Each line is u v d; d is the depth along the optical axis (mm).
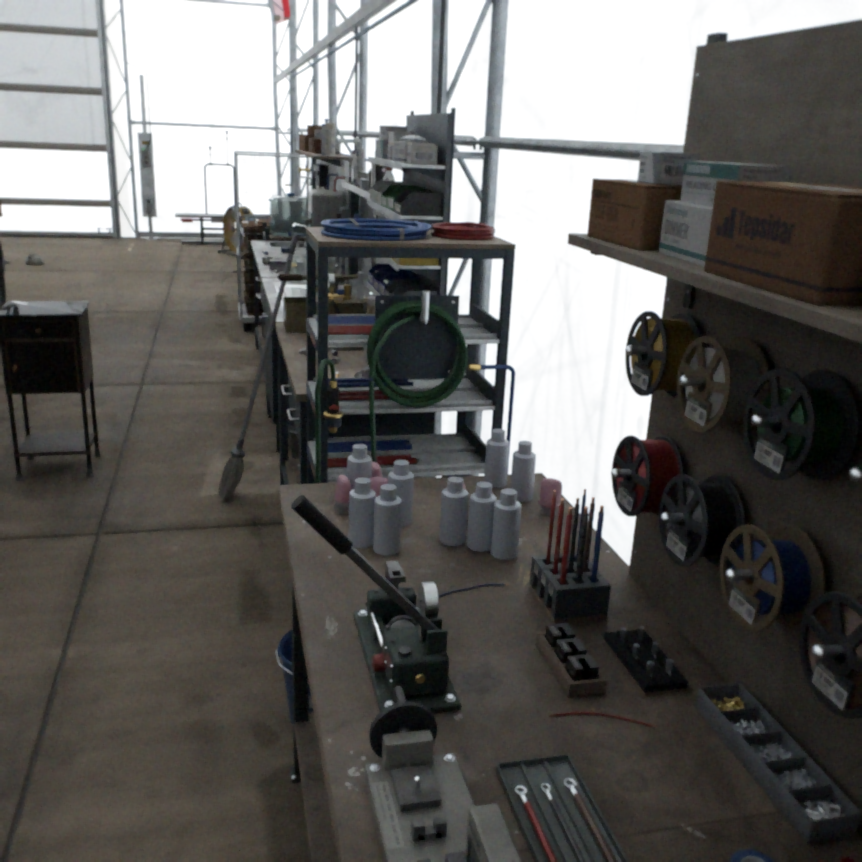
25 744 2627
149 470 4732
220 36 13518
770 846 1172
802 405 1181
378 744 1263
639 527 1836
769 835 1191
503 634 1644
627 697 1473
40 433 5212
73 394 5976
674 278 1240
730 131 1460
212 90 13735
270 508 4329
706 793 1263
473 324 2914
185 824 2354
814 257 969
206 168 14089
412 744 1229
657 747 1354
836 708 1113
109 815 2373
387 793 1193
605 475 2912
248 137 14078
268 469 4820
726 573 1289
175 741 2668
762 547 1277
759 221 1066
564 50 3121
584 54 2955
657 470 1616
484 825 1031
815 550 1257
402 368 2707
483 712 1418
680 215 1308
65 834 2304
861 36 1157
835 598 1118
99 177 13671
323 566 1869
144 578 3612
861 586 1193
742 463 1460
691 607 1639
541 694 1471
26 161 13372
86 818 2359
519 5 3559
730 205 1124
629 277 2690
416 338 2686
